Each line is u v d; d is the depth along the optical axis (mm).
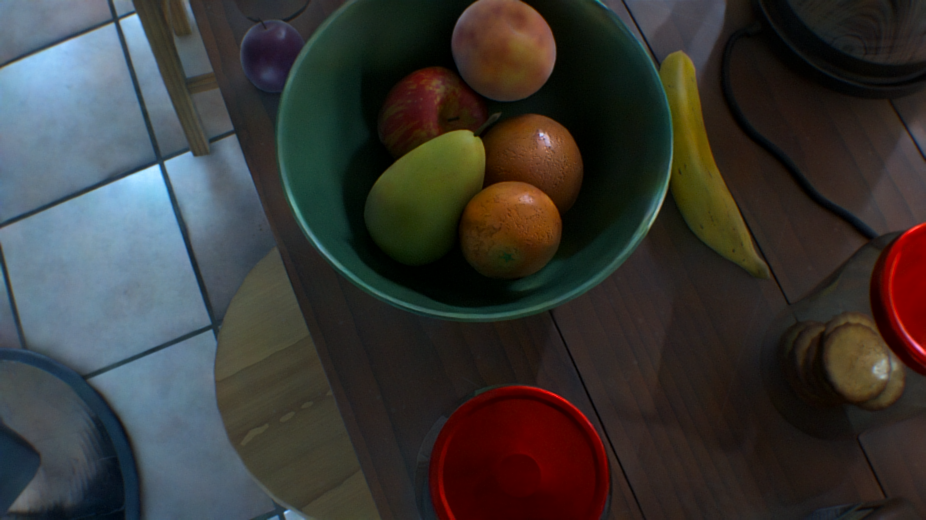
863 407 547
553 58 565
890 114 655
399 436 585
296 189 538
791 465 578
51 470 1447
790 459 579
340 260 524
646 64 554
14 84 1705
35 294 1575
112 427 1488
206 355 1541
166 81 1422
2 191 1636
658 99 549
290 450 840
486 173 565
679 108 617
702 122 625
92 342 1548
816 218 630
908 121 653
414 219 541
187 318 1561
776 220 629
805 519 547
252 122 653
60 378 1514
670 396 592
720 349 601
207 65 1712
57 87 1701
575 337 604
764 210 631
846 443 582
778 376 596
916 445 581
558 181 561
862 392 542
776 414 588
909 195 635
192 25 1740
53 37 1736
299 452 840
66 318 1561
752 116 654
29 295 1574
